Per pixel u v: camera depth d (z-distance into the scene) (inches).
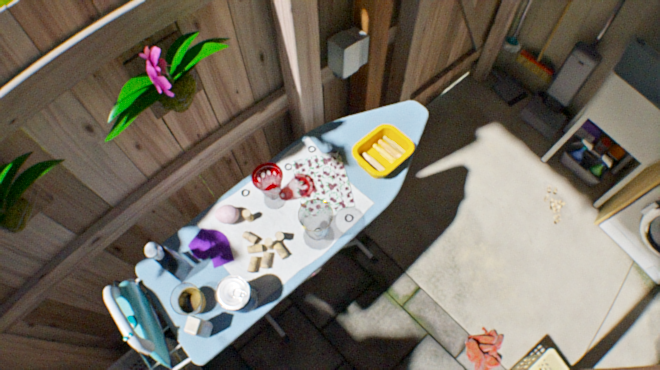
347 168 43.78
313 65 38.71
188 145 39.79
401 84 60.20
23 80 19.35
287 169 43.33
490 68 94.84
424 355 63.82
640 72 62.32
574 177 82.97
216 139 41.05
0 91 18.71
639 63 61.41
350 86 57.58
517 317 66.71
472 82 98.25
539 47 85.57
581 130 83.46
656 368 37.42
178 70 28.40
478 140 88.10
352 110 59.17
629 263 71.19
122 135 31.50
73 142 27.47
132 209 37.35
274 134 51.53
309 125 47.24
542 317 66.41
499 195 80.50
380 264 72.92
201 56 27.69
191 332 30.54
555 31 76.26
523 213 78.19
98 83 25.89
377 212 41.05
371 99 54.86
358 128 46.72
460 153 86.14
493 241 74.99
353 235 39.80
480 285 70.32
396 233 76.17
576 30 73.57
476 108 93.38
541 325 65.60
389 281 71.16
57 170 27.78
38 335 38.61
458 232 76.14
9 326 31.45
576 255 72.80
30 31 18.64
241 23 33.13
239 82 38.98
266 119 45.19
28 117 21.33
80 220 33.76
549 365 55.99
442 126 90.14
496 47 85.27
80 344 48.17
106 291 31.51
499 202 79.61
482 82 98.39
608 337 63.17
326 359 63.71
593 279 69.82
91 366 45.93
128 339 29.21
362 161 41.49
